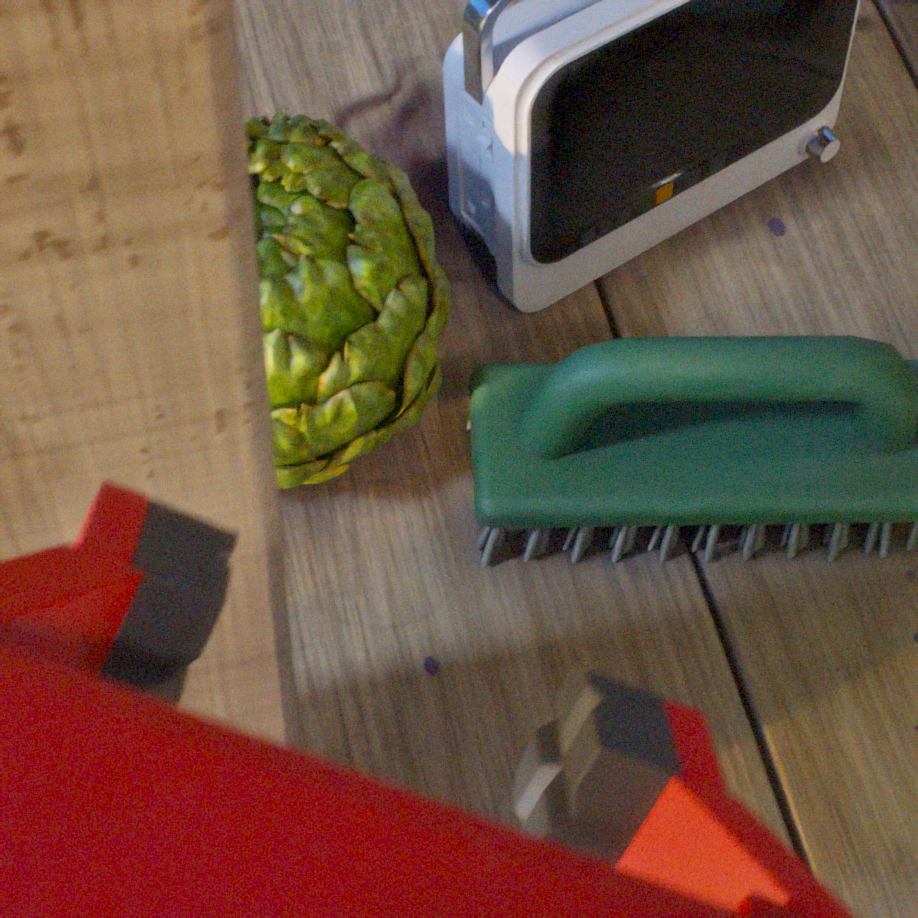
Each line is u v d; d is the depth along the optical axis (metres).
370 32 0.727
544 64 0.559
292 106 0.705
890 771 0.578
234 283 0.211
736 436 0.590
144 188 0.191
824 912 0.155
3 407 0.222
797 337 0.554
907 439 0.585
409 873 0.120
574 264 0.651
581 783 0.169
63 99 0.176
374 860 0.119
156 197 0.193
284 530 0.610
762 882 0.158
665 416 0.593
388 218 0.571
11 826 0.106
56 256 0.197
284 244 0.554
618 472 0.581
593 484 0.578
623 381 0.544
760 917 0.150
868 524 0.624
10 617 0.138
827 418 0.596
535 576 0.606
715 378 0.545
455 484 0.623
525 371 0.598
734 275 0.675
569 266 0.650
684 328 0.662
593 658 0.592
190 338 0.219
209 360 0.224
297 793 0.122
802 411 0.597
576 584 0.606
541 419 0.567
